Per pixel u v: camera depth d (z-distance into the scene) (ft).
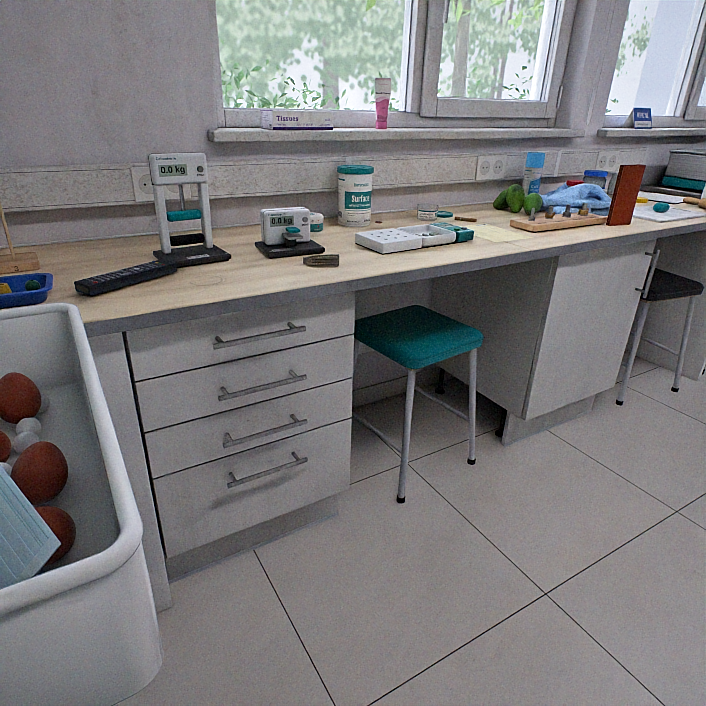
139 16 4.012
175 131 4.455
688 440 6.317
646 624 4.038
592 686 3.594
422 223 5.375
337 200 5.523
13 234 4.141
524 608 4.140
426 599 4.194
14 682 1.175
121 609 1.254
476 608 4.130
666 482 5.591
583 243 4.818
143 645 1.349
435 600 4.188
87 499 2.018
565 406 6.473
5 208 3.934
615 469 5.772
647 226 5.498
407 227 4.751
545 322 5.208
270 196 5.121
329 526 4.893
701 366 7.613
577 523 5.005
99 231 4.453
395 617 4.040
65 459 2.041
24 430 2.311
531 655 3.787
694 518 5.105
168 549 3.863
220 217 4.946
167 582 3.957
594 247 4.930
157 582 3.907
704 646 3.884
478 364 6.199
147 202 4.434
